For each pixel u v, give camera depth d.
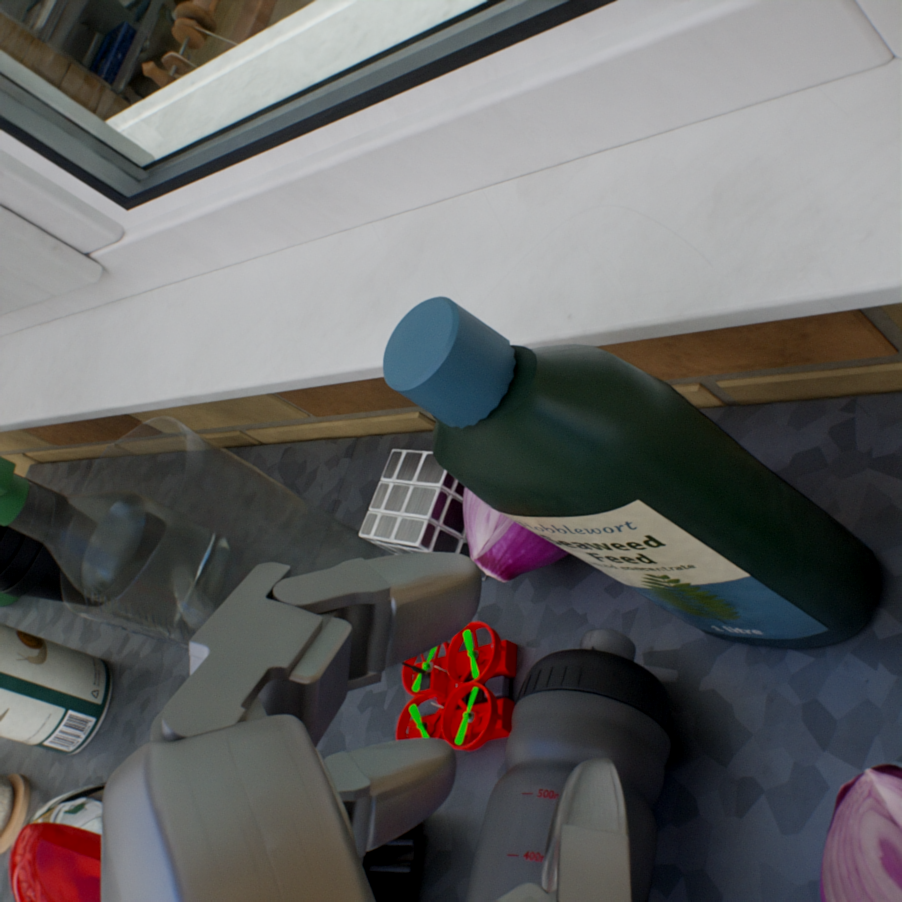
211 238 0.710
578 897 0.215
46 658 0.882
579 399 0.377
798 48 0.415
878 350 0.500
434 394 0.371
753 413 0.576
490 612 0.648
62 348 0.918
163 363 0.777
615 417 0.374
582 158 0.518
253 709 0.216
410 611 0.259
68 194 0.733
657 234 0.471
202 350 0.740
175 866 0.176
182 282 0.788
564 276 0.506
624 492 0.388
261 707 0.216
